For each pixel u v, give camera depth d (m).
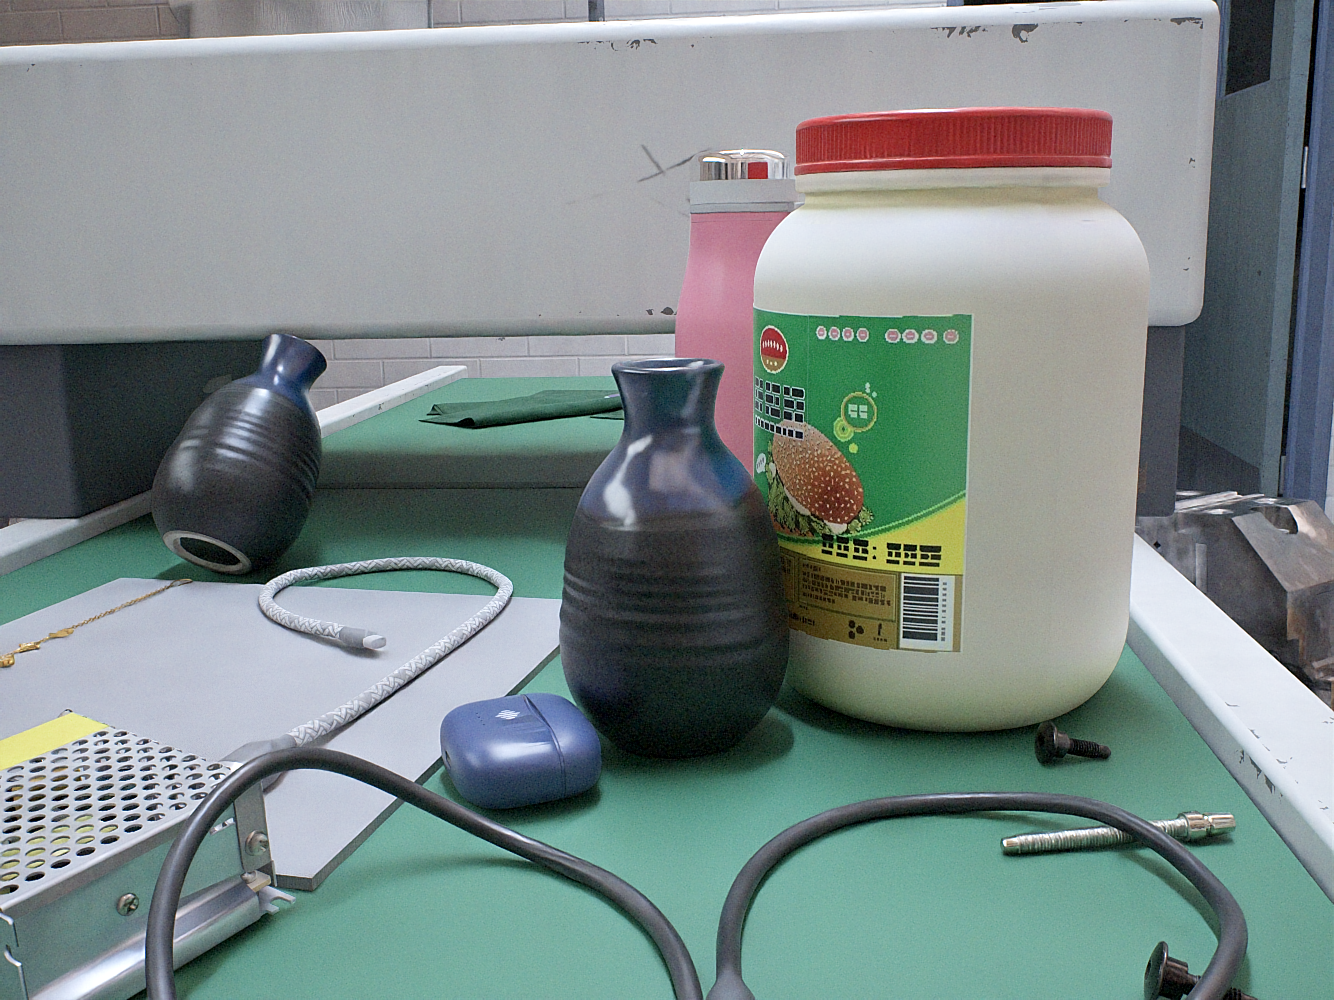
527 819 0.406
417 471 1.025
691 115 0.707
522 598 0.641
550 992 0.313
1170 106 0.681
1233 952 0.299
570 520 0.834
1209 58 0.675
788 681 0.495
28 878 0.313
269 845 0.350
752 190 0.599
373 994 0.314
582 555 0.436
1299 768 0.402
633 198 0.719
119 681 0.532
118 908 0.313
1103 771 0.431
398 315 0.746
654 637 0.423
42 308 0.767
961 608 0.437
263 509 0.683
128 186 0.747
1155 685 0.510
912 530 0.435
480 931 0.341
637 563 0.422
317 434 0.729
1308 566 1.511
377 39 0.717
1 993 0.293
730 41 0.697
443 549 0.764
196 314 0.758
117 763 0.357
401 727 0.475
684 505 0.423
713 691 0.427
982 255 0.414
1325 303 3.064
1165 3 0.674
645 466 0.431
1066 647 0.448
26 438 0.807
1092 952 0.324
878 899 0.352
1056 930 0.335
